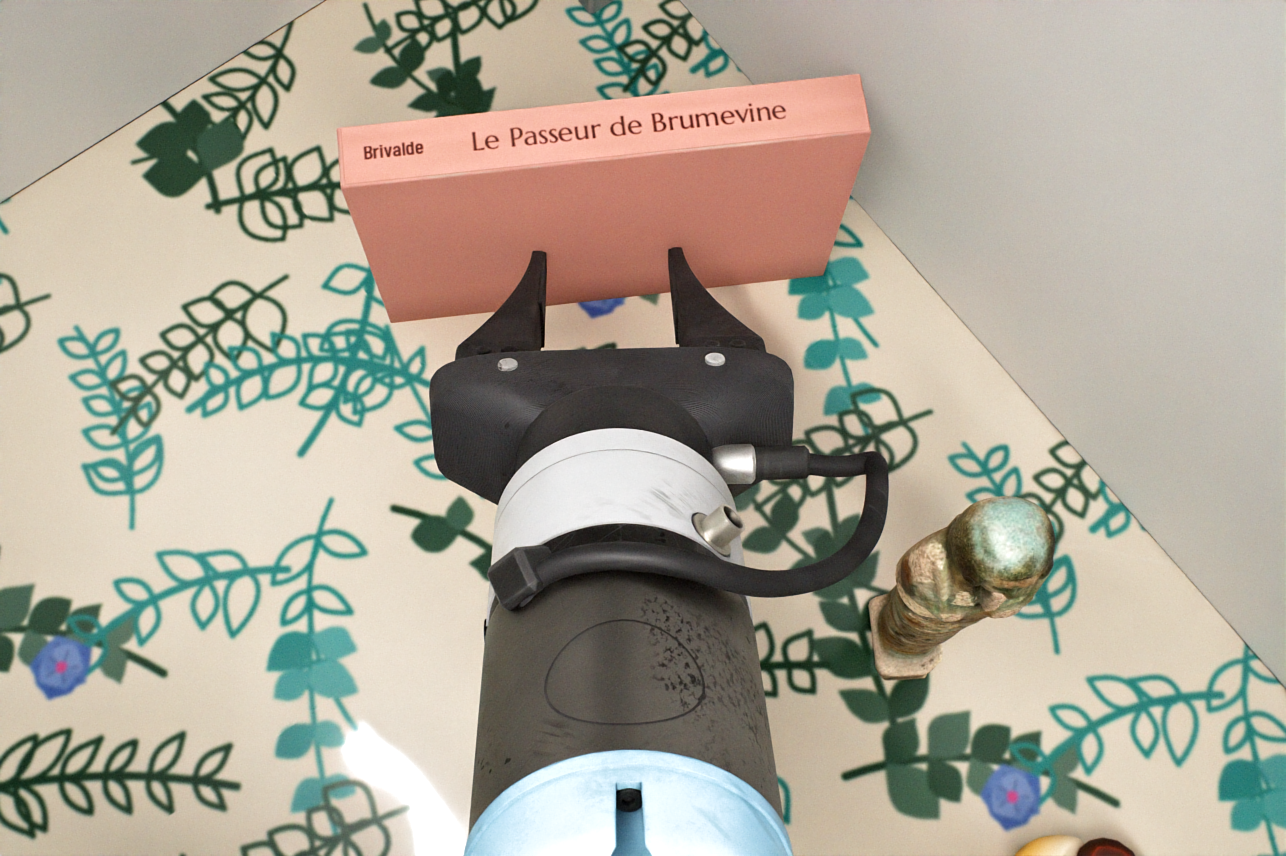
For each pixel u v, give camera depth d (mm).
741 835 276
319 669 615
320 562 628
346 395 650
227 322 659
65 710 608
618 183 560
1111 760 610
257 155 682
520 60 699
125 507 633
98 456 640
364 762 604
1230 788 607
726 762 289
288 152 683
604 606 320
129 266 665
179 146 683
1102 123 487
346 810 599
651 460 369
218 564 627
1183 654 623
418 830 597
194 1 647
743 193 581
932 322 665
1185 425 559
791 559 632
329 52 699
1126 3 441
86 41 624
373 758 605
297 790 601
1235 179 449
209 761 603
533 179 548
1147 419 580
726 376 427
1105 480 642
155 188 677
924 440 648
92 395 648
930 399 654
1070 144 510
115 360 652
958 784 606
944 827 601
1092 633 625
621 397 402
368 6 706
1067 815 603
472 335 466
